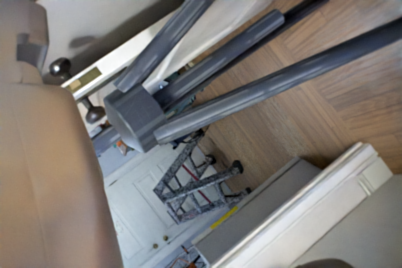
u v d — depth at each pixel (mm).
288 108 2272
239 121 3073
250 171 3662
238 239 2243
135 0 1060
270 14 507
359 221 1641
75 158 80
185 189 3755
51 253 67
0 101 80
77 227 72
